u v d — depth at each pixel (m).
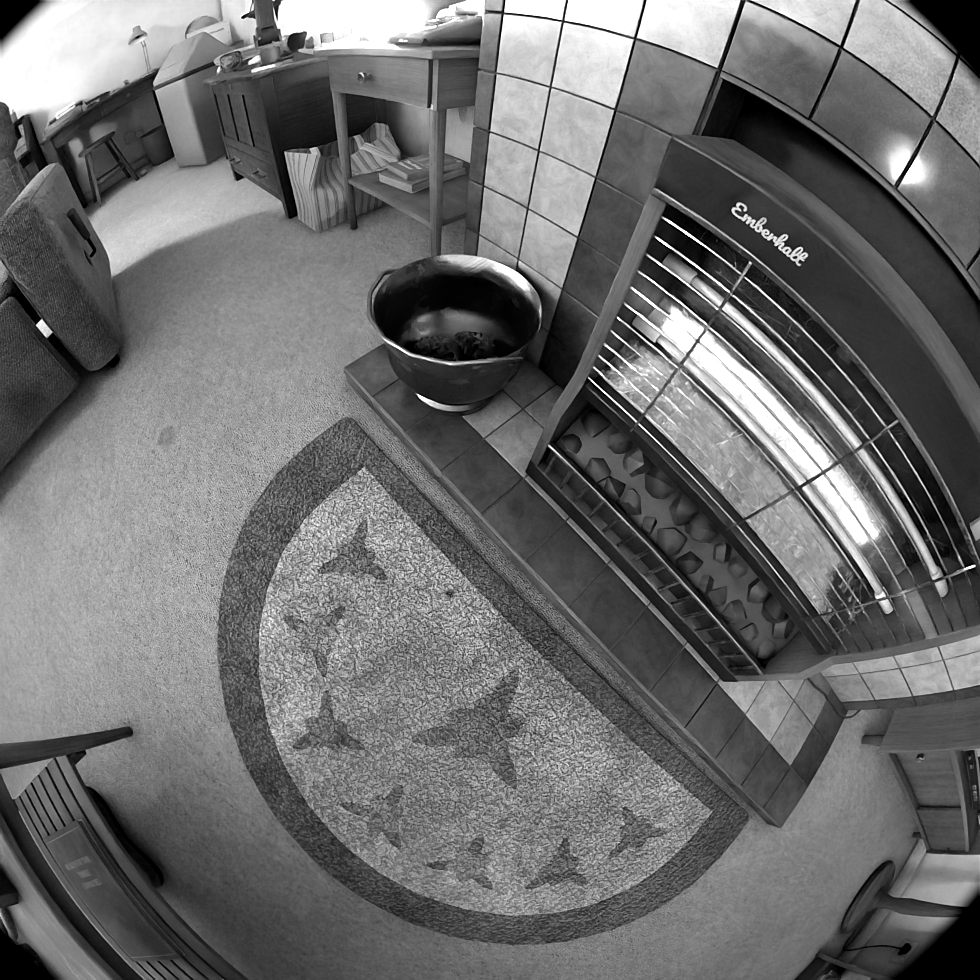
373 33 0.478
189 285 0.929
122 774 0.426
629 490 0.553
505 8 0.258
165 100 0.933
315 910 0.384
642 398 0.465
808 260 0.179
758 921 0.343
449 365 0.514
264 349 0.831
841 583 0.362
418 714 0.559
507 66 0.344
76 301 0.545
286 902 0.382
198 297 0.905
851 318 0.175
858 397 0.268
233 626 0.583
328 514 0.678
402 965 0.341
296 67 0.613
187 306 0.890
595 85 0.300
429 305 0.711
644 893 0.422
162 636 0.562
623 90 0.284
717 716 0.542
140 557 0.613
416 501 0.702
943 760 0.255
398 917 0.394
